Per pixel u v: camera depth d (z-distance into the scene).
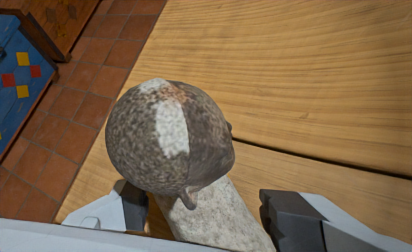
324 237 0.077
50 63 1.474
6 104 1.302
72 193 0.208
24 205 1.234
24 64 1.322
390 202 0.139
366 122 0.153
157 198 0.093
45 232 0.069
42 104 1.539
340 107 0.160
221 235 0.078
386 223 0.136
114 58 1.452
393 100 0.156
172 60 0.228
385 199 0.139
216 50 0.213
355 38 0.176
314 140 0.155
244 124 0.174
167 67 0.227
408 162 0.143
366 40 0.174
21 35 1.266
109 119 0.054
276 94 0.175
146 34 1.429
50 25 1.401
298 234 0.079
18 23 1.227
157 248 0.057
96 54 1.540
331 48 0.178
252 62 0.194
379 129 0.151
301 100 0.168
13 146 1.472
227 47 0.209
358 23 0.180
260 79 0.185
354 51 0.172
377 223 0.136
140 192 0.099
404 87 0.157
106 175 0.202
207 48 0.217
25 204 1.234
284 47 0.189
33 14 1.292
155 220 0.170
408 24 0.172
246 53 0.199
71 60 1.623
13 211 1.245
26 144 1.433
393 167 0.144
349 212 0.139
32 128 1.475
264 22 0.206
